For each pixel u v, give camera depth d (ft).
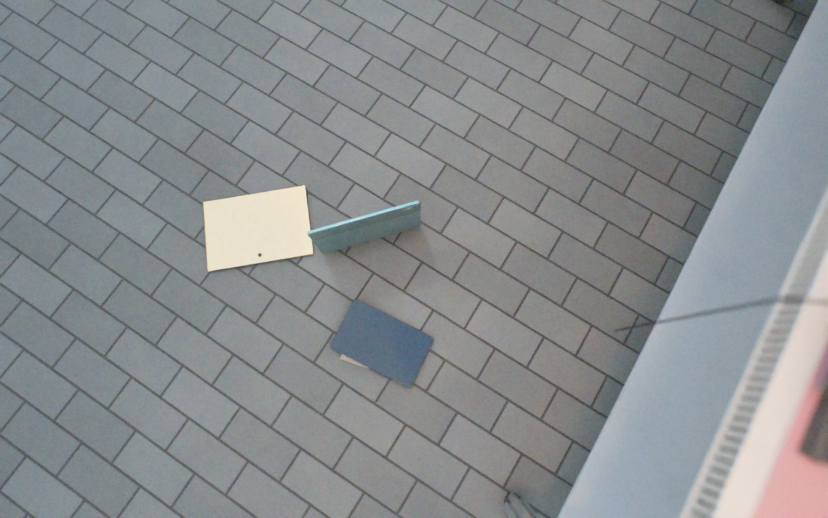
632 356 3.877
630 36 4.612
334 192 4.203
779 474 1.408
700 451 2.979
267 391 3.795
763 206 3.376
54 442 3.692
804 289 1.591
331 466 3.663
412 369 3.814
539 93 4.454
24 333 3.892
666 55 4.563
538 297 3.990
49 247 4.068
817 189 3.409
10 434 3.704
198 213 4.150
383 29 4.613
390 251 4.077
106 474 3.638
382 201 4.185
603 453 2.974
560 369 3.850
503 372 3.842
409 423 3.744
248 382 3.810
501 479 3.648
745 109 4.428
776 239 3.317
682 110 4.422
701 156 4.310
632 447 2.983
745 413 1.514
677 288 3.229
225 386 3.801
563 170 4.267
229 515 3.575
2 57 4.512
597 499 2.909
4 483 3.620
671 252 4.091
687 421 3.022
